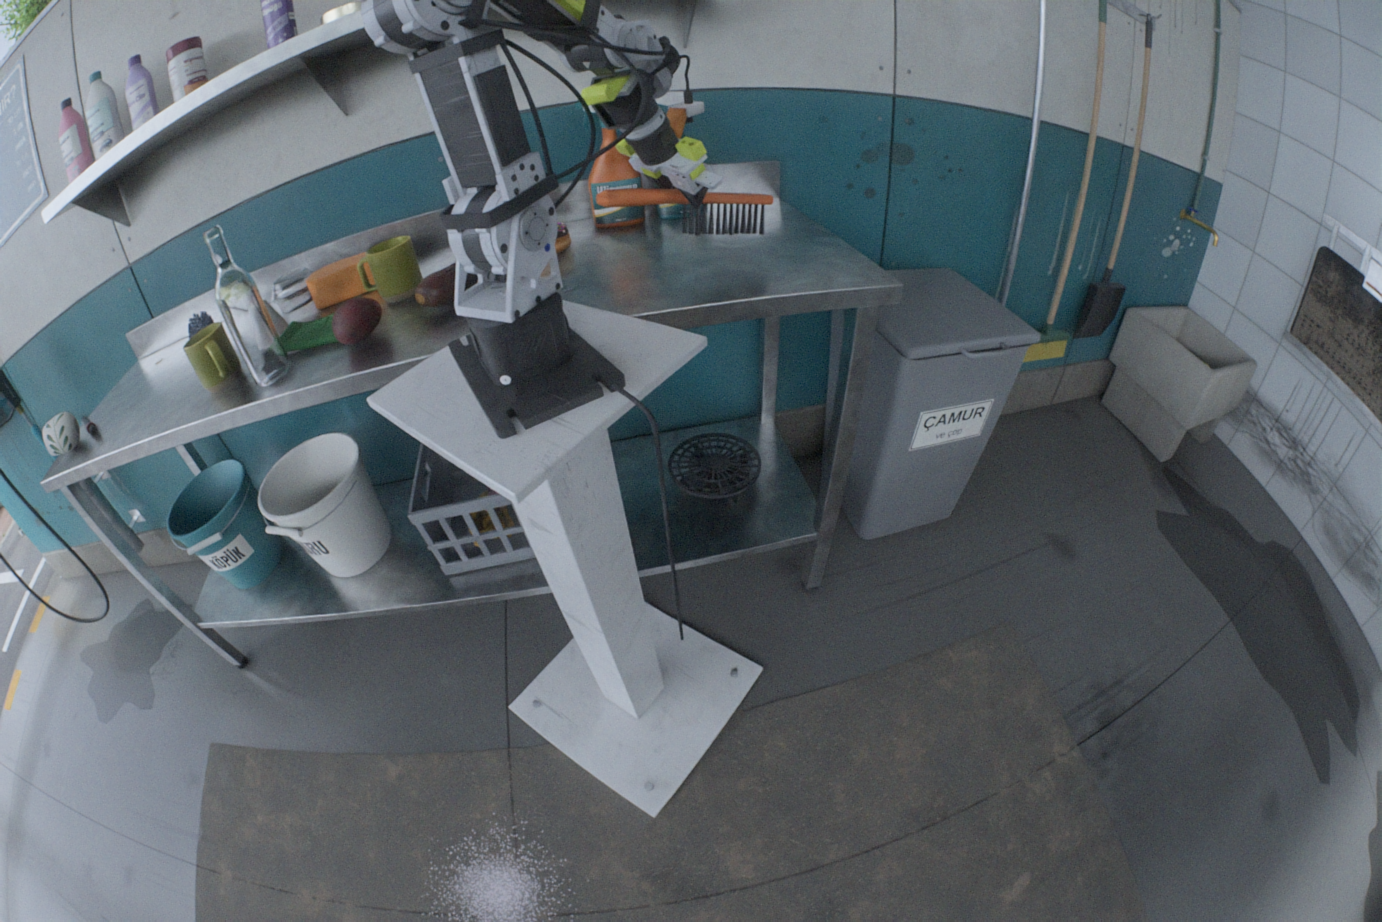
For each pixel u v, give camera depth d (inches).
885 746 37.43
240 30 21.60
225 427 24.25
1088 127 39.63
